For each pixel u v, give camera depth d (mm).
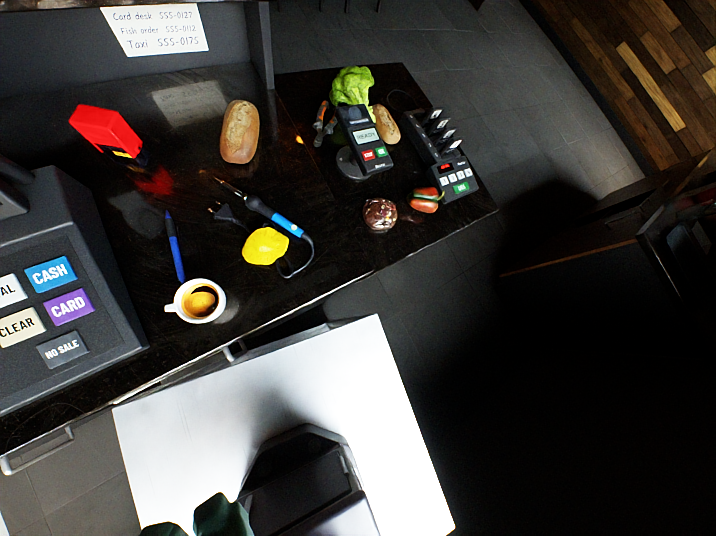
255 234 398
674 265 860
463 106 2122
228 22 425
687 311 817
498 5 3017
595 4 2701
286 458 395
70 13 312
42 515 780
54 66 353
